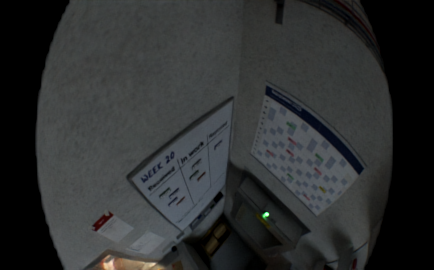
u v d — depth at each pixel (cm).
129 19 16.1
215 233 169.1
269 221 65.8
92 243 23.6
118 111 23.9
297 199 54.9
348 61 15.3
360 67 11.3
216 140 66.5
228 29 39.1
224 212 189.5
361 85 13.1
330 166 33.2
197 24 29.8
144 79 26.4
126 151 30.0
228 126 70.1
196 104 45.5
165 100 34.5
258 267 143.3
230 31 40.2
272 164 63.8
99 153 22.4
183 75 35.4
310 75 30.3
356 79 14.5
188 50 32.4
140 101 28.2
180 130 45.0
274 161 61.7
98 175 23.5
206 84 44.7
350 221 23.9
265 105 52.9
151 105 31.4
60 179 10.2
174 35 26.8
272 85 45.0
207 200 99.7
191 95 41.7
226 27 37.9
